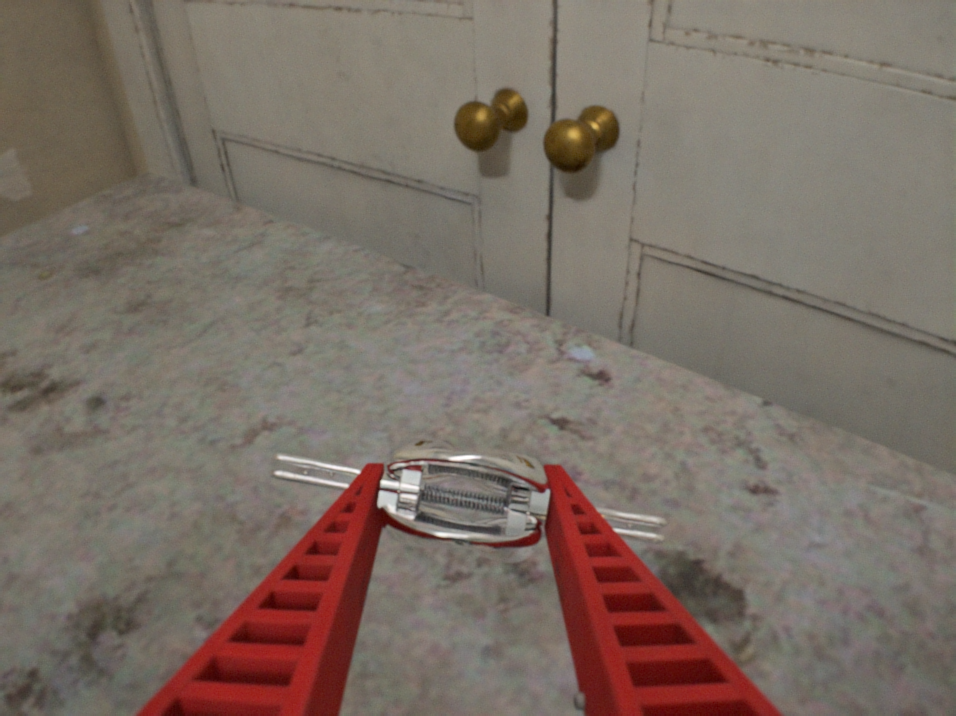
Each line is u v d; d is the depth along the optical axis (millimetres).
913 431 554
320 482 180
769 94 477
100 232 673
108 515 376
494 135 578
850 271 512
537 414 435
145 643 311
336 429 430
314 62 736
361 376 471
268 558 352
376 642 313
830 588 325
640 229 609
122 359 495
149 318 539
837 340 556
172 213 698
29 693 287
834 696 280
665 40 503
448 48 623
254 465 406
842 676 287
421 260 821
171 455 414
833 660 294
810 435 411
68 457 414
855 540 347
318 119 784
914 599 315
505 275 741
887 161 451
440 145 696
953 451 539
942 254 460
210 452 416
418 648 310
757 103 486
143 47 885
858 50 429
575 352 485
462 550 354
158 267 606
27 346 514
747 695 76
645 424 425
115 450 418
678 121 532
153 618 323
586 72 555
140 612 325
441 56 633
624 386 454
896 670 287
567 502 133
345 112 751
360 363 483
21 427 437
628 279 650
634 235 617
